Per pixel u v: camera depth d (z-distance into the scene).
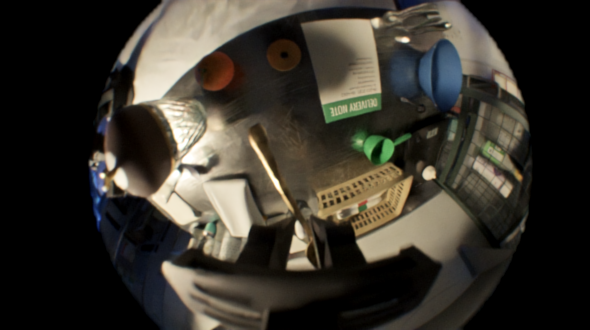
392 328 0.162
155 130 0.073
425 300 0.186
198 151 0.242
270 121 0.247
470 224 0.269
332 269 0.050
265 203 0.375
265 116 0.239
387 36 0.171
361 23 0.154
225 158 0.269
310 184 0.363
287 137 0.273
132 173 0.052
